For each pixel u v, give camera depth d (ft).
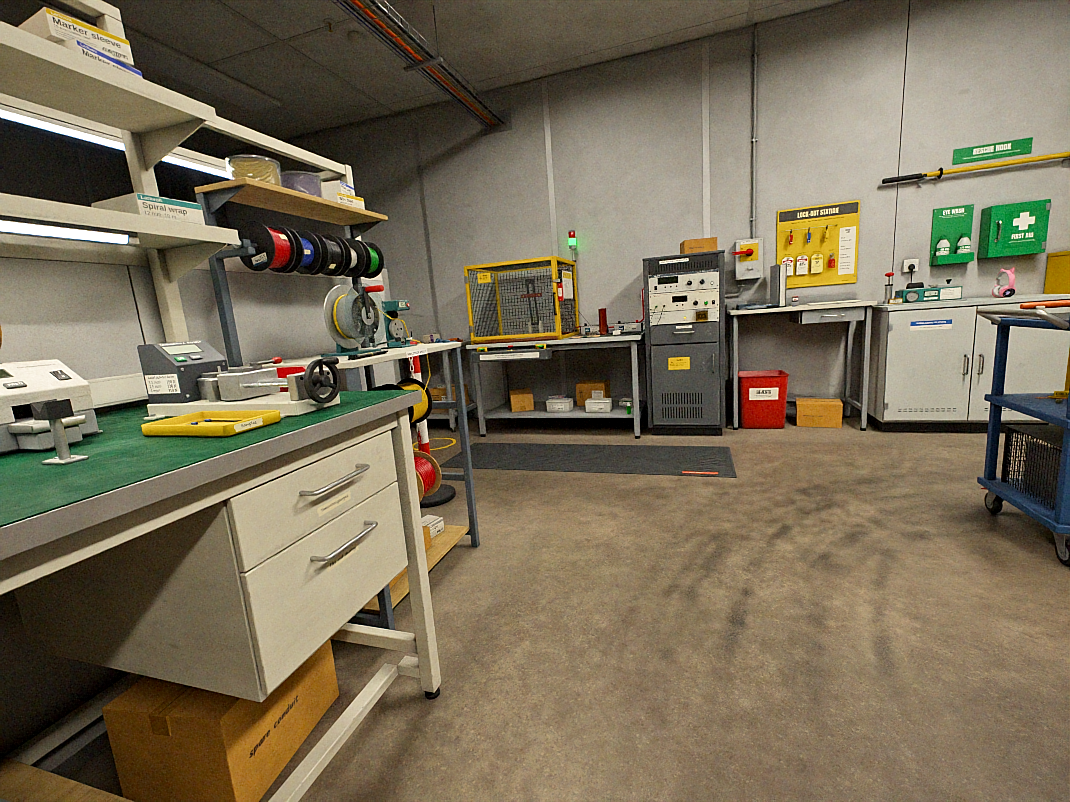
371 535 3.612
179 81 12.434
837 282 12.268
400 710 4.279
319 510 3.121
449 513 8.476
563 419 15.031
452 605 5.763
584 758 3.691
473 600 5.830
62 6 9.474
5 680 3.573
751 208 12.595
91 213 3.249
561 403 13.260
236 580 2.629
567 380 15.052
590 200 13.819
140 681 3.686
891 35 11.096
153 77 12.170
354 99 14.054
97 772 3.936
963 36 10.728
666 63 12.588
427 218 15.497
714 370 11.538
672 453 10.791
